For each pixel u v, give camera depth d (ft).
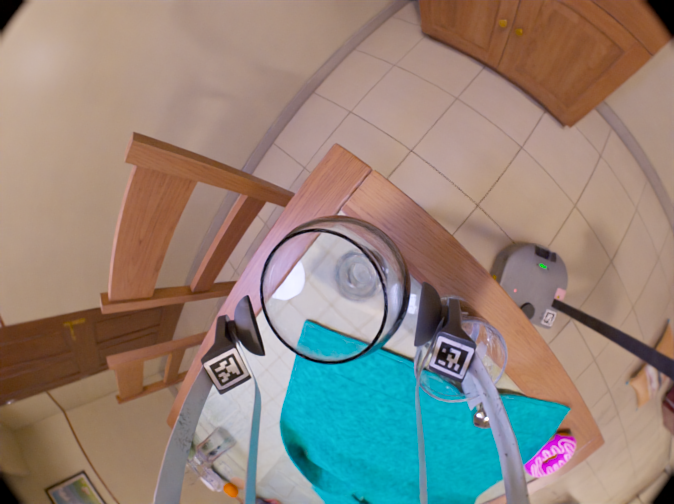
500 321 0.685
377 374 0.871
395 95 2.977
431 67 2.680
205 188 3.446
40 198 0.986
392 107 3.020
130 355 1.460
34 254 1.125
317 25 2.275
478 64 2.357
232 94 2.468
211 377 0.271
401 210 0.808
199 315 5.098
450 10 1.587
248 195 1.330
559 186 2.144
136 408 4.623
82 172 1.407
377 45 2.955
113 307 1.022
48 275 1.446
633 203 1.413
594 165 1.773
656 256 1.136
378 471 0.876
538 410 0.581
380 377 0.866
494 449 0.655
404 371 0.826
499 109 2.376
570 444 0.406
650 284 1.231
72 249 1.747
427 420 0.792
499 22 1.211
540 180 2.271
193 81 1.878
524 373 0.636
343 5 2.119
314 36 2.443
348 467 0.896
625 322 1.550
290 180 3.775
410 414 0.822
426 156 2.918
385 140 3.120
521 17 0.945
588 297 1.990
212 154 3.045
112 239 2.374
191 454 1.709
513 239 2.531
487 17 1.309
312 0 1.811
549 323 1.946
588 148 1.778
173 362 2.130
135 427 4.057
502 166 2.498
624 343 0.648
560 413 0.521
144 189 0.784
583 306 2.033
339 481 0.889
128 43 0.887
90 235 1.961
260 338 0.452
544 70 1.368
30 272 1.110
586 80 0.913
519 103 2.213
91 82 0.860
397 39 2.802
